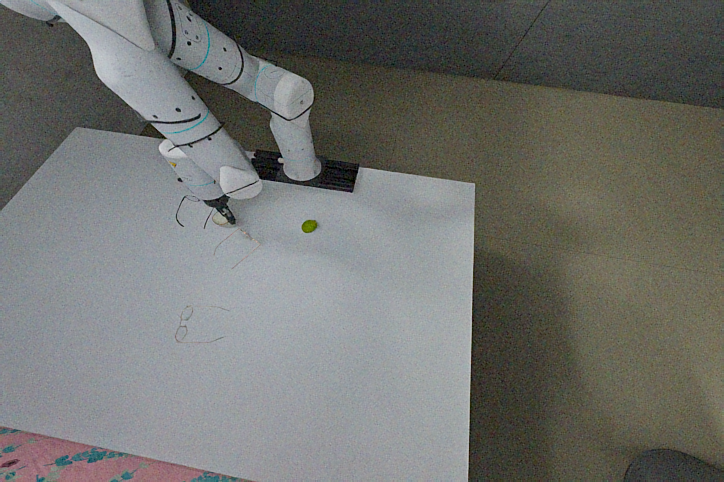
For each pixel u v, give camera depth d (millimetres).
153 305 784
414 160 1907
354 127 2035
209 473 619
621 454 1205
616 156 1948
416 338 755
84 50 1503
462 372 720
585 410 1275
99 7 251
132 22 277
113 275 820
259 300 794
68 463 577
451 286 820
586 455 1202
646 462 1165
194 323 764
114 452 633
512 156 1935
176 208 924
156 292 800
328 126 2036
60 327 755
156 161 1009
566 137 2021
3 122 1254
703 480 1022
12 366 712
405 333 760
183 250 858
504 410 1270
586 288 1527
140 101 344
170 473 599
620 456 1202
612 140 2014
